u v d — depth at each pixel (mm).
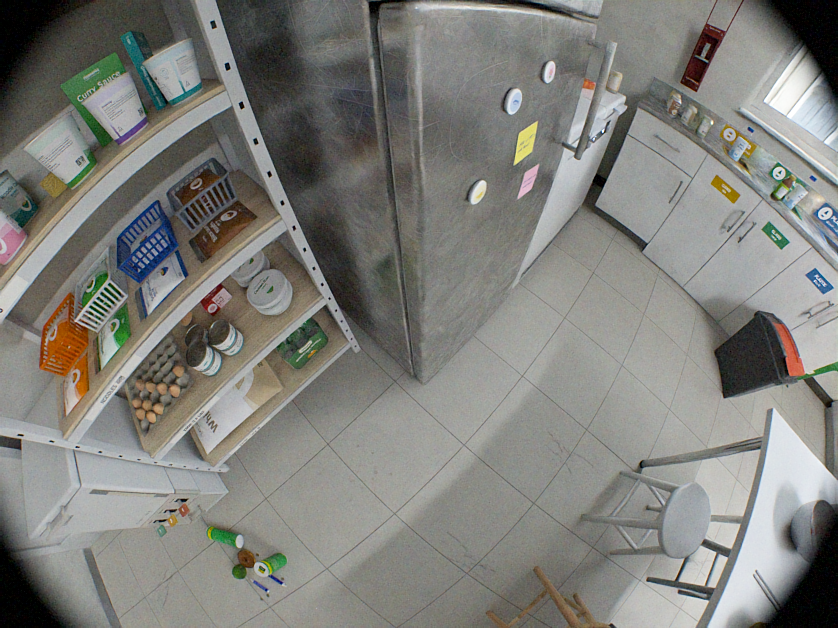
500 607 731
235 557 833
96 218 446
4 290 157
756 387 785
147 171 511
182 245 574
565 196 1100
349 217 568
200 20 202
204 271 524
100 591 546
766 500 263
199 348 714
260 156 456
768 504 257
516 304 1412
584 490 958
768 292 838
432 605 761
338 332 1221
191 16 317
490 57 260
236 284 926
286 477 1047
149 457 612
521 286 1463
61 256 392
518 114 392
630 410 1105
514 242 847
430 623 713
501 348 1304
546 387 1202
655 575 661
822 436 689
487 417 1157
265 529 922
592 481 972
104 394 403
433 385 1237
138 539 777
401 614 741
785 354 631
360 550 897
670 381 1143
